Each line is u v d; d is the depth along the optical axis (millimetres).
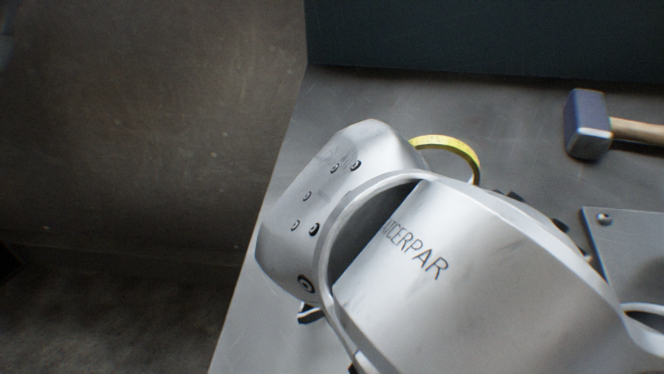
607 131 491
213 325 1338
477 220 88
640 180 492
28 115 1052
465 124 566
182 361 1263
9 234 1429
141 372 1243
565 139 534
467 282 84
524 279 82
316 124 571
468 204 90
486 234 86
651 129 511
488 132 554
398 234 98
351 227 140
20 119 1066
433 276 87
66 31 868
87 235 1411
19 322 1355
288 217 180
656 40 580
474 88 622
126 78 933
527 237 83
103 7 820
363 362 97
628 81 627
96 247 1388
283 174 508
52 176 1212
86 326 1342
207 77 903
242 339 371
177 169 1122
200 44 849
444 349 82
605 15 565
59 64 929
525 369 81
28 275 1472
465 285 84
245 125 984
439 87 625
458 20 595
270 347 366
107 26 848
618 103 592
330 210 153
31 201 1314
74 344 1303
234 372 352
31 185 1255
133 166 1136
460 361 81
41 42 895
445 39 617
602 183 490
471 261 85
